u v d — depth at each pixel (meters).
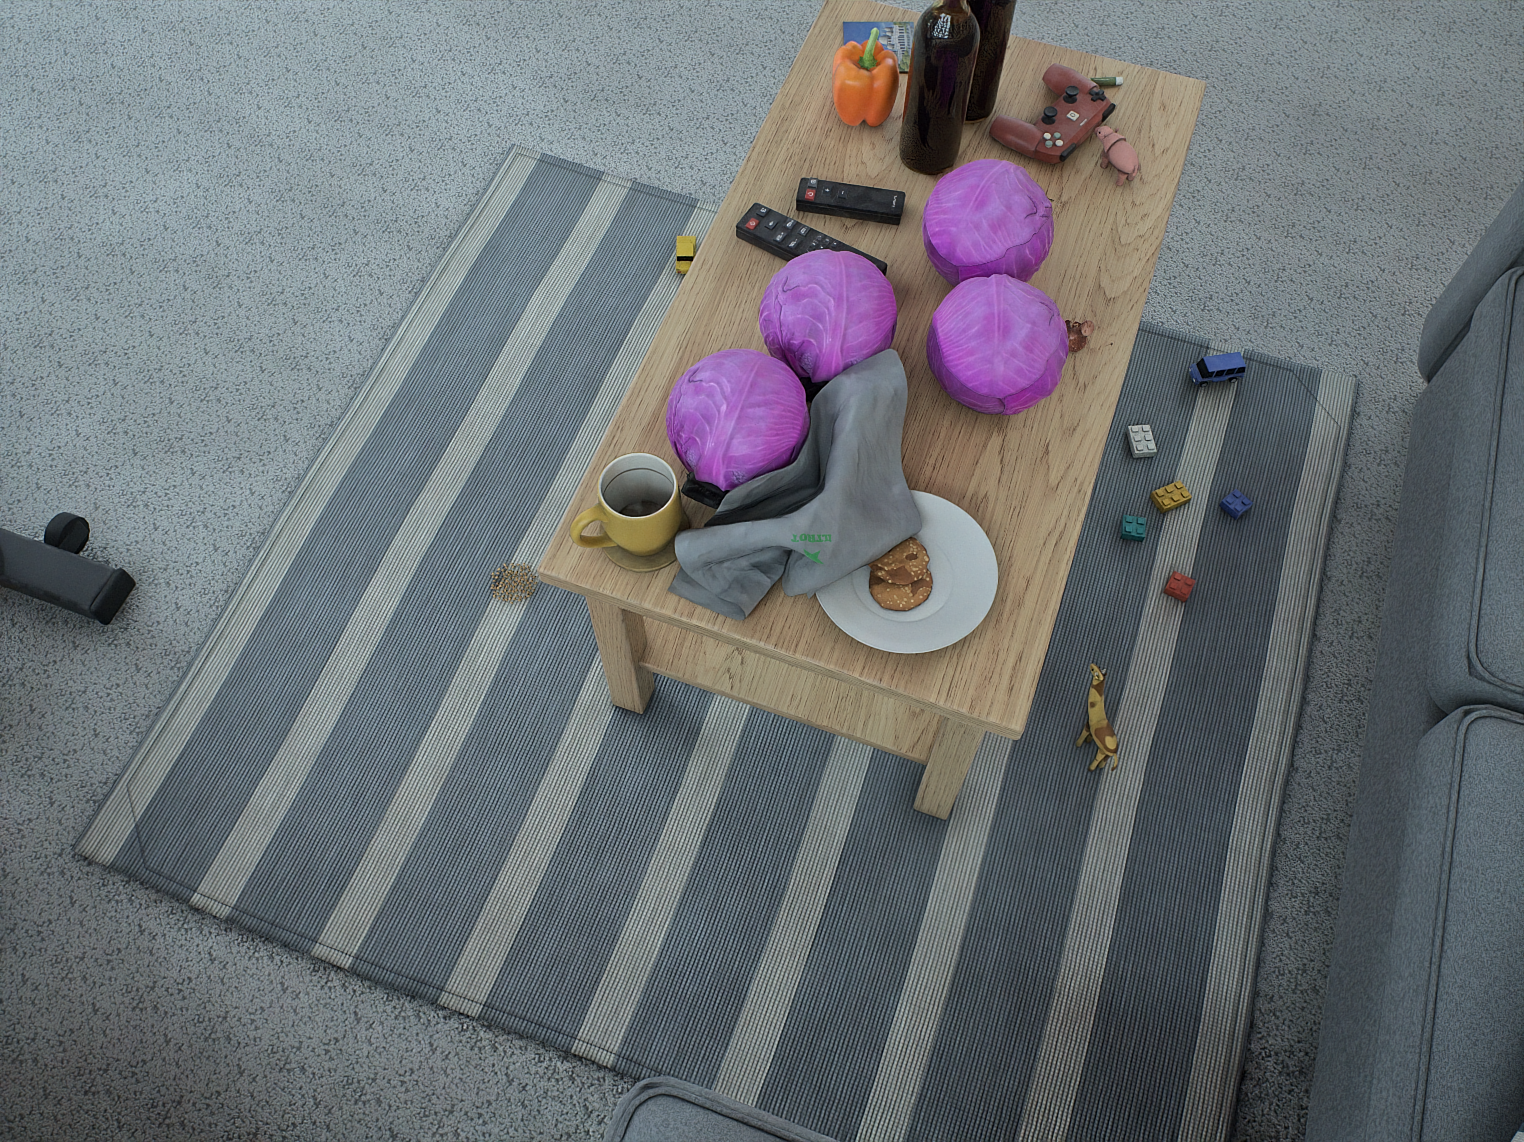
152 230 2.106
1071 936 1.557
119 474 1.881
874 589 1.303
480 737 1.680
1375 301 2.031
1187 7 2.360
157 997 1.531
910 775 1.654
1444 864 1.189
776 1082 1.479
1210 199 2.135
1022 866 1.598
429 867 1.599
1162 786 1.647
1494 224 1.633
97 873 1.602
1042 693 1.708
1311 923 1.570
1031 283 1.509
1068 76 1.629
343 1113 1.470
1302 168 2.168
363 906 1.575
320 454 1.888
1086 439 1.404
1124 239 1.541
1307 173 2.162
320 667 1.727
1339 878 1.596
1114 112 1.642
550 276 2.049
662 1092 1.095
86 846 1.611
